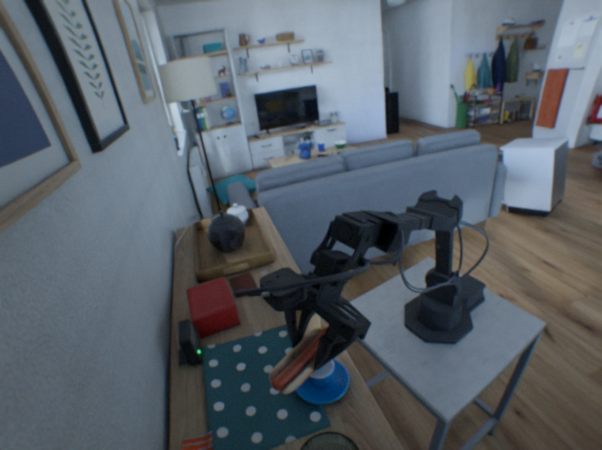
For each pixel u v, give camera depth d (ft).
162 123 6.040
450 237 2.305
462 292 2.983
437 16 16.486
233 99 14.281
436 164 6.271
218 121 14.518
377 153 6.568
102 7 3.125
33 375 0.967
